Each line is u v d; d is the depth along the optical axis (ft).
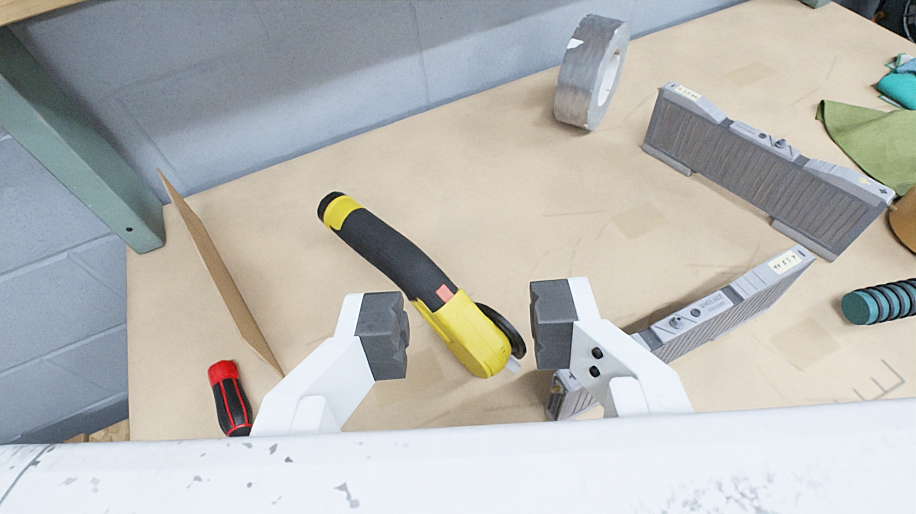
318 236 2.018
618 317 1.678
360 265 1.909
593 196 2.019
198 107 2.060
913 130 1.999
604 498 0.220
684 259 1.796
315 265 1.928
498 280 1.812
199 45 1.878
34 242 2.188
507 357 1.448
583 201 2.008
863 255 1.738
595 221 1.939
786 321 1.613
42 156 1.562
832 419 0.239
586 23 1.943
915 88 2.197
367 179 2.196
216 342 1.755
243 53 1.981
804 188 1.648
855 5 3.525
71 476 0.255
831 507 0.206
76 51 1.711
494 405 1.532
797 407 0.250
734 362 1.546
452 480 0.234
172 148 2.146
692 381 1.522
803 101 2.268
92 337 2.793
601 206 1.983
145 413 1.613
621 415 0.280
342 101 2.340
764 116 2.226
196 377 1.678
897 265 1.701
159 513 0.234
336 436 0.264
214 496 0.239
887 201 1.455
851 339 1.555
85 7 1.626
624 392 0.292
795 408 0.249
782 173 1.682
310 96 2.248
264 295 1.862
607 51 1.889
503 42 2.476
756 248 1.797
